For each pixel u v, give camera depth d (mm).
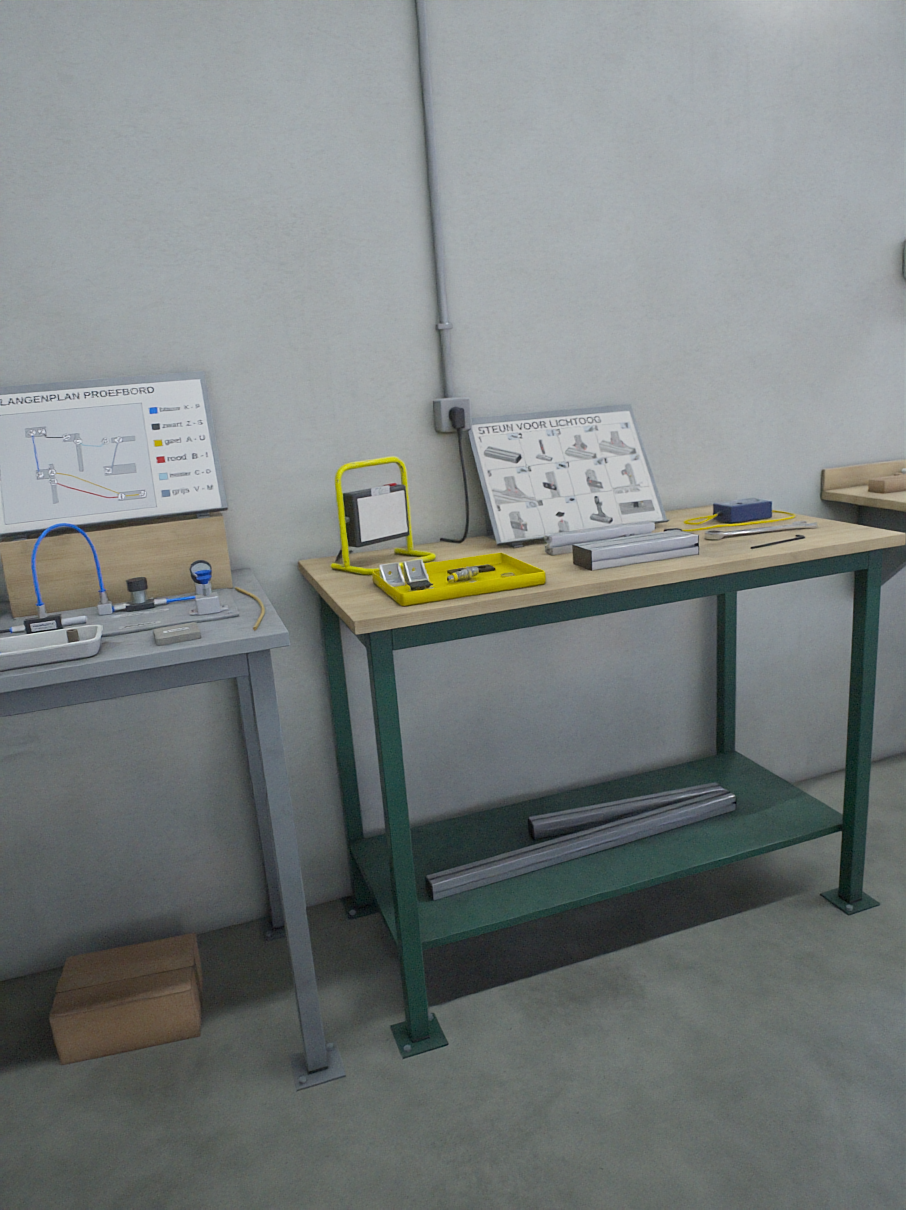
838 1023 1671
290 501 1964
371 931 2084
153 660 1353
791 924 1983
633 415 2144
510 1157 1439
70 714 1908
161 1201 1399
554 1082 1590
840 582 2533
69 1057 1713
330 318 1905
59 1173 1463
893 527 2377
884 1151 1386
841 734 2665
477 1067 1640
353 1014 1808
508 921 1768
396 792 1574
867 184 2273
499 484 1992
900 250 2352
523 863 1915
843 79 2183
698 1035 1674
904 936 1905
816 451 2404
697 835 2021
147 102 1698
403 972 1675
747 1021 1699
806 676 2568
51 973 2006
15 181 1655
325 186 1841
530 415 2070
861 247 2309
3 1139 1540
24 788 1910
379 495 1835
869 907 2011
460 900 1842
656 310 2154
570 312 2082
